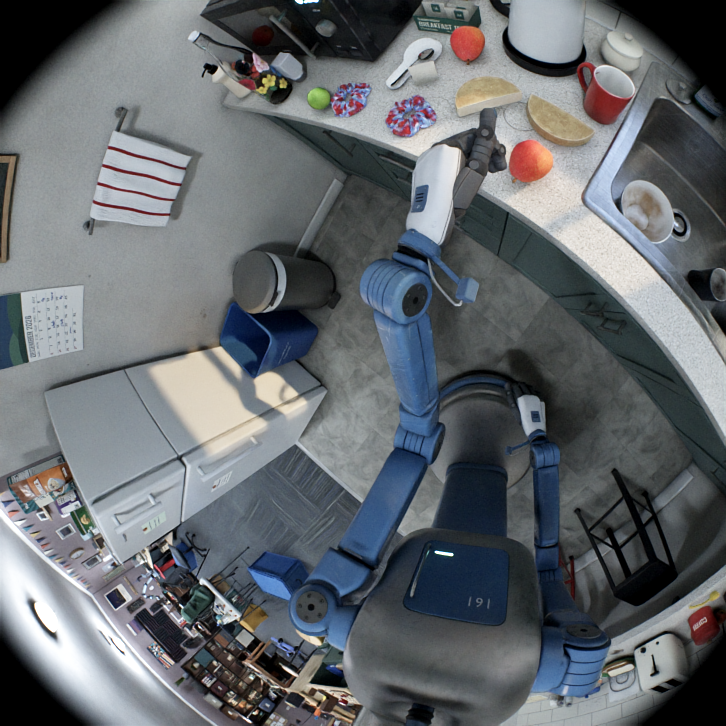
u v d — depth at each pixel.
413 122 0.409
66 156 0.332
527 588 0.360
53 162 0.310
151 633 3.390
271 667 3.954
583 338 1.086
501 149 0.292
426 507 1.669
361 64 0.413
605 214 0.325
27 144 0.210
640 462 1.029
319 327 1.688
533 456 0.727
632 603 0.605
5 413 0.491
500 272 1.195
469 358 1.360
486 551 0.460
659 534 0.754
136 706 0.939
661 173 0.324
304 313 1.711
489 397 1.109
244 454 1.069
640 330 0.470
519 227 0.571
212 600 2.118
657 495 0.986
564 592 0.460
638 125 0.228
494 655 0.250
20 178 0.250
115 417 0.779
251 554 2.896
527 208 0.390
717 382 0.269
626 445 1.061
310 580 0.467
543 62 0.250
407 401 0.567
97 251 0.609
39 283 0.470
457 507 0.918
